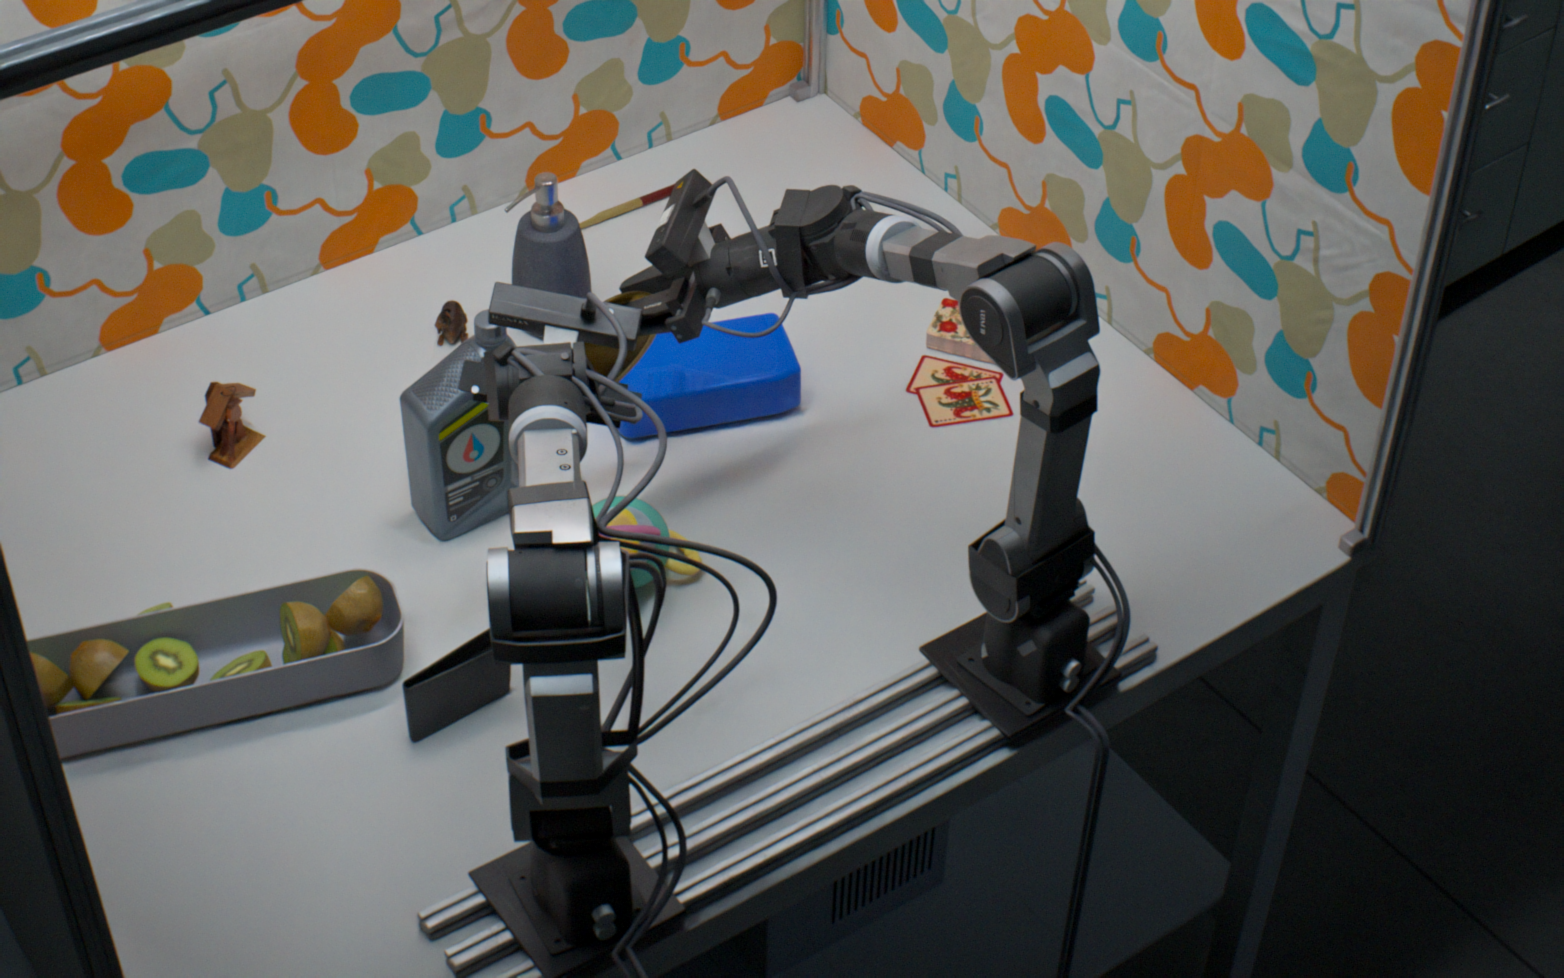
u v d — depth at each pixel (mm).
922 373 2479
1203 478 2346
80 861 1455
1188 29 2282
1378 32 2060
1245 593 2214
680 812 1990
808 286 2123
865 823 1990
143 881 1923
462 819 1989
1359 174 2137
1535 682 3156
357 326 2534
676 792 1994
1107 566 2043
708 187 2187
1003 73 2570
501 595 1615
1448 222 2046
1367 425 2232
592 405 1852
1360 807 2984
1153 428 2408
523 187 2722
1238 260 2325
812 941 2527
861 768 2032
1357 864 2907
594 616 1627
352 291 2583
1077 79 2460
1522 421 3602
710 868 1926
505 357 1846
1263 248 2286
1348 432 2259
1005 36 2545
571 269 2471
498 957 1866
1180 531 2284
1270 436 2365
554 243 2450
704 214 2156
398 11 2501
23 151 2315
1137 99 2384
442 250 2644
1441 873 2891
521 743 1782
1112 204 2475
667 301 2132
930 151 2742
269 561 2242
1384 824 2960
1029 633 2037
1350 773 3033
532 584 1621
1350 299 2199
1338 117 2138
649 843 1971
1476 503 3453
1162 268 2435
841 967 2531
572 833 1811
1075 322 1919
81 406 2419
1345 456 2274
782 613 2196
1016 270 1905
